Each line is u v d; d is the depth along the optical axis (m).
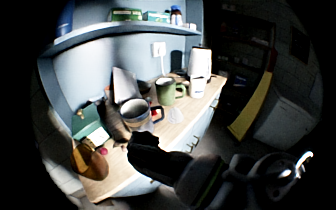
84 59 0.231
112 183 0.107
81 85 0.258
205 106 0.363
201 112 0.340
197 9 0.473
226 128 1.164
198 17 0.512
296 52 0.354
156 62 0.573
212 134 1.197
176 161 0.072
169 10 0.435
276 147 0.675
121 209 0.263
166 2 0.380
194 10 0.491
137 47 0.423
